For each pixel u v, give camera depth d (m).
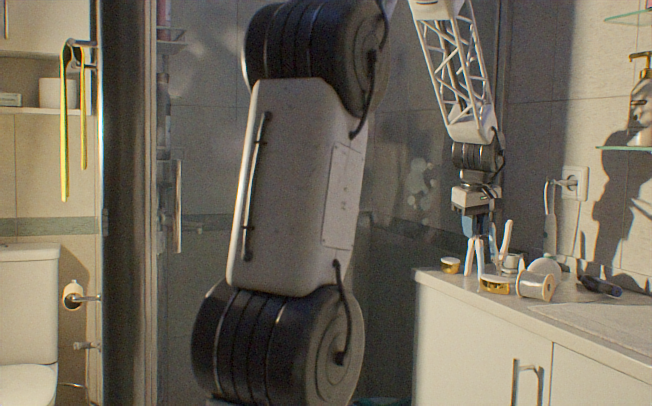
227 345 0.655
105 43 0.699
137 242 0.730
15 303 1.971
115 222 0.717
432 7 1.040
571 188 1.524
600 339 1.002
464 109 1.262
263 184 0.684
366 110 0.701
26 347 1.998
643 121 1.223
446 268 1.478
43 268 1.988
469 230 1.394
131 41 0.702
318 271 0.661
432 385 1.473
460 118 1.271
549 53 1.596
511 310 1.174
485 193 1.323
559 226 1.570
